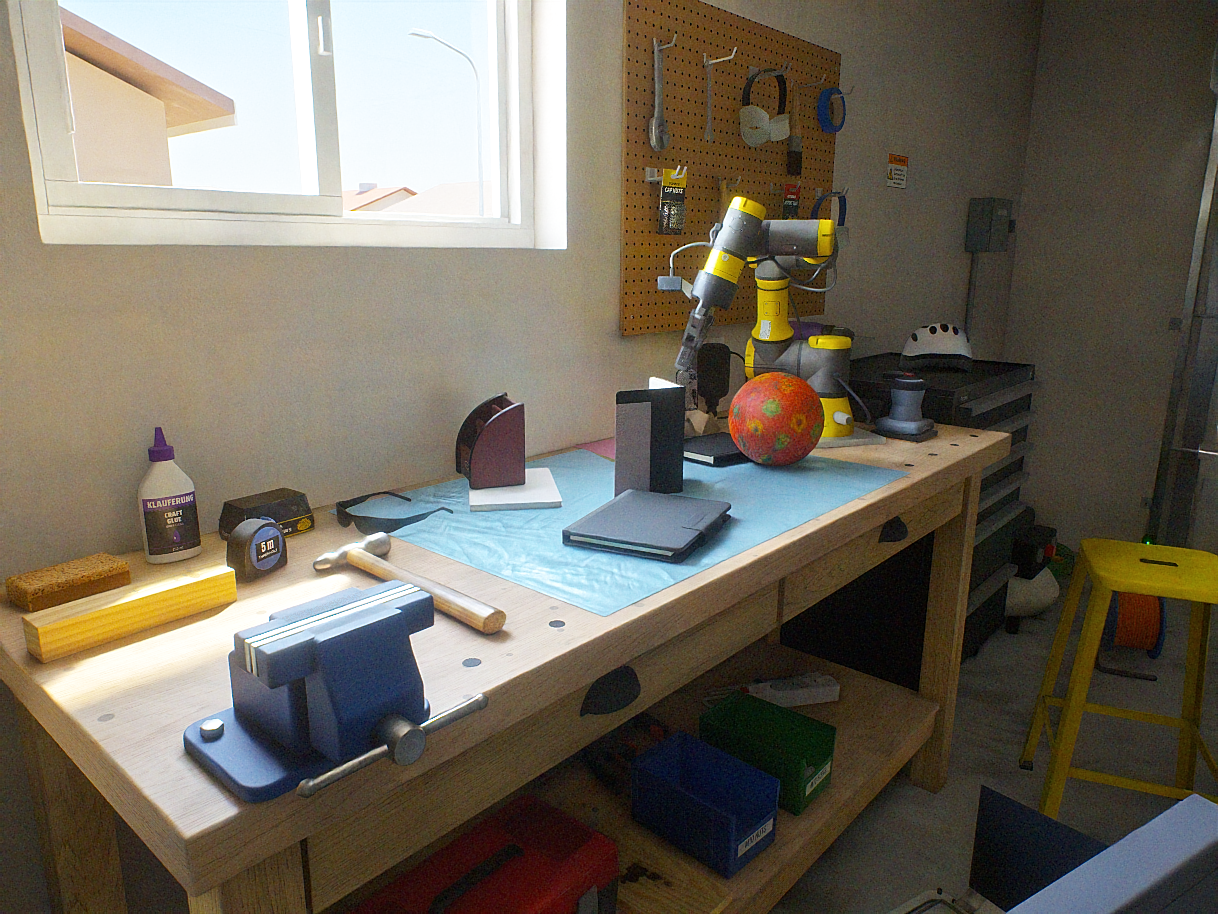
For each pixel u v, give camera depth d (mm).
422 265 1422
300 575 1058
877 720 1955
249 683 689
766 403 1519
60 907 1057
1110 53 3390
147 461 1142
